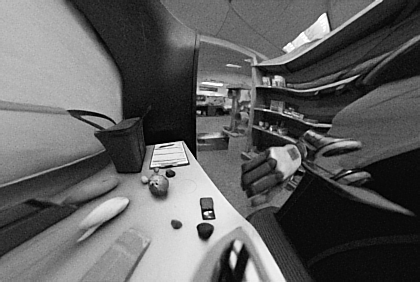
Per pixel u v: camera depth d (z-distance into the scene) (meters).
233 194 1.326
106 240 0.183
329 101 0.930
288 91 1.211
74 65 0.400
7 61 0.309
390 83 0.234
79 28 0.494
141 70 0.622
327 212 0.375
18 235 0.207
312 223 0.418
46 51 0.364
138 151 0.441
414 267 0.308
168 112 0.902
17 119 0.283
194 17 1.456
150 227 0.188
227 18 1.506
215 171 1.840
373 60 0.696
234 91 3.569
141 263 0.156
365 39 0.868
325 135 0.171
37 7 0.412
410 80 0.226
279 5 1.553
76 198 0.235
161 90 0.804
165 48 0.638
